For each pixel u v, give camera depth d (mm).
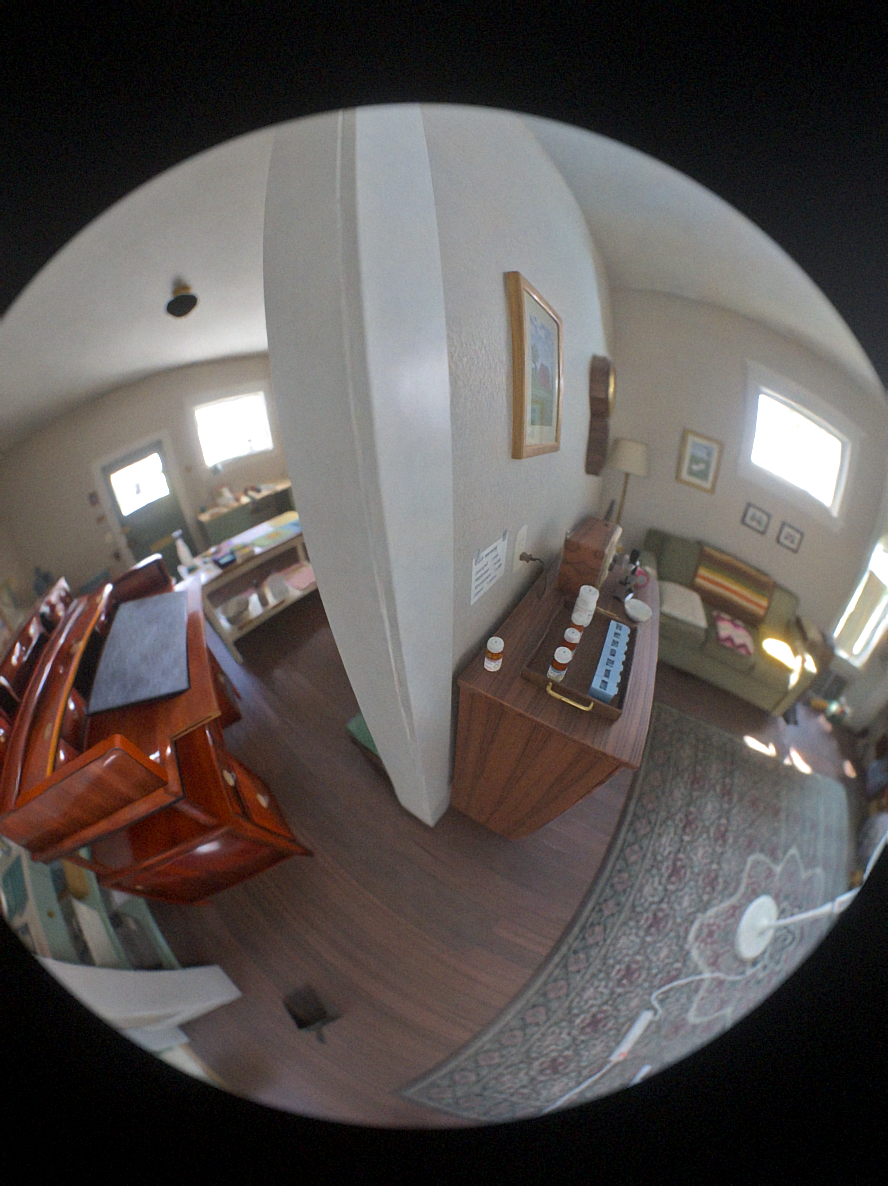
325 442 250
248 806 749
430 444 273
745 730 1125
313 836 1098
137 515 2268
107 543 2046
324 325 163
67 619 651
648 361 1170
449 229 135
